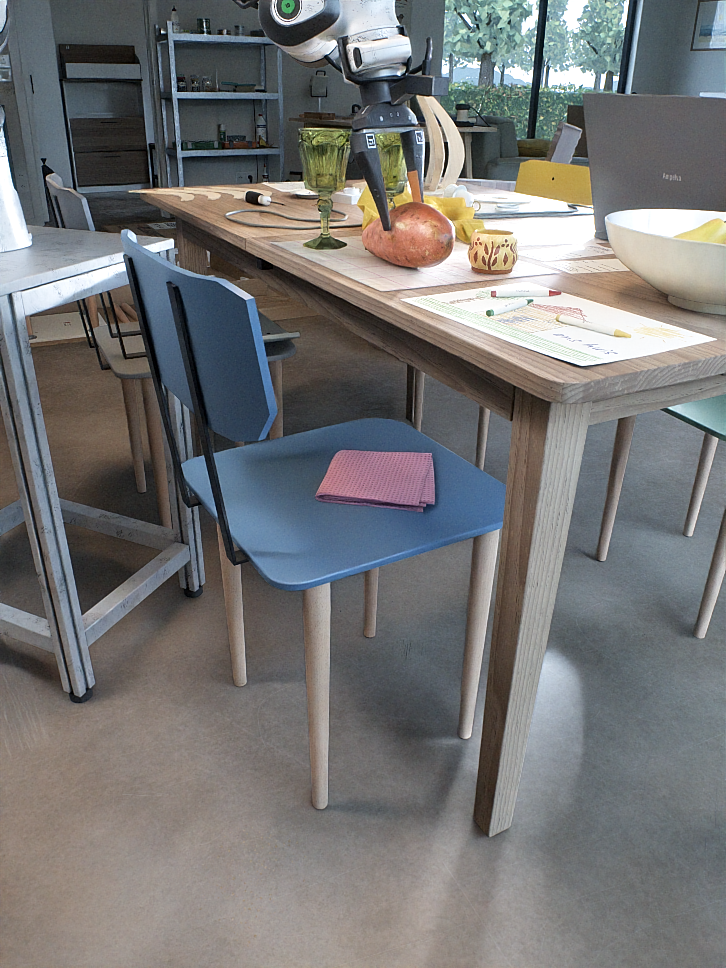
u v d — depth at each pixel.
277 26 0.954
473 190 1.996
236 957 0.936
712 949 0.951
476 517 1.040
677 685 1.397
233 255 1.561
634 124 1.158
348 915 0.991
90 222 1.369
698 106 1.047
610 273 1.088
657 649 1.489
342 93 6.629
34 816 1.114
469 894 1.021
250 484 1.113
